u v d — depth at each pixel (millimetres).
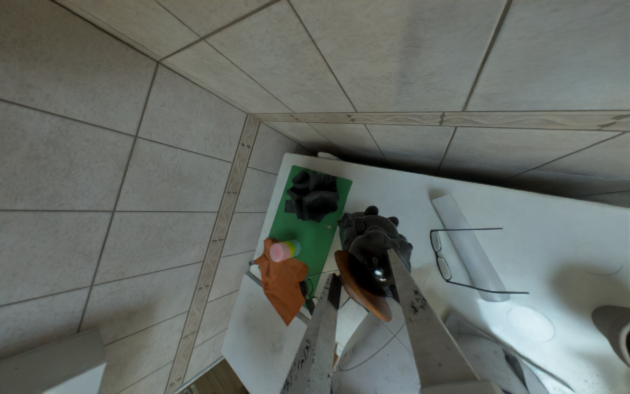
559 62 184
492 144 390
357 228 206
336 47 241
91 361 382
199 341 717
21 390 317
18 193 321
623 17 138
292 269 658
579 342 327
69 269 392
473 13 162
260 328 720
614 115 232
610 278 321
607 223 332
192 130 519
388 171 554
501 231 403
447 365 71
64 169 355
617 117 234
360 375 253
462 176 711
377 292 167
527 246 379
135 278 493
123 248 457
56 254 372
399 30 195
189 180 545
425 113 342
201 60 368
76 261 397
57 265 377
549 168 433
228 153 625
